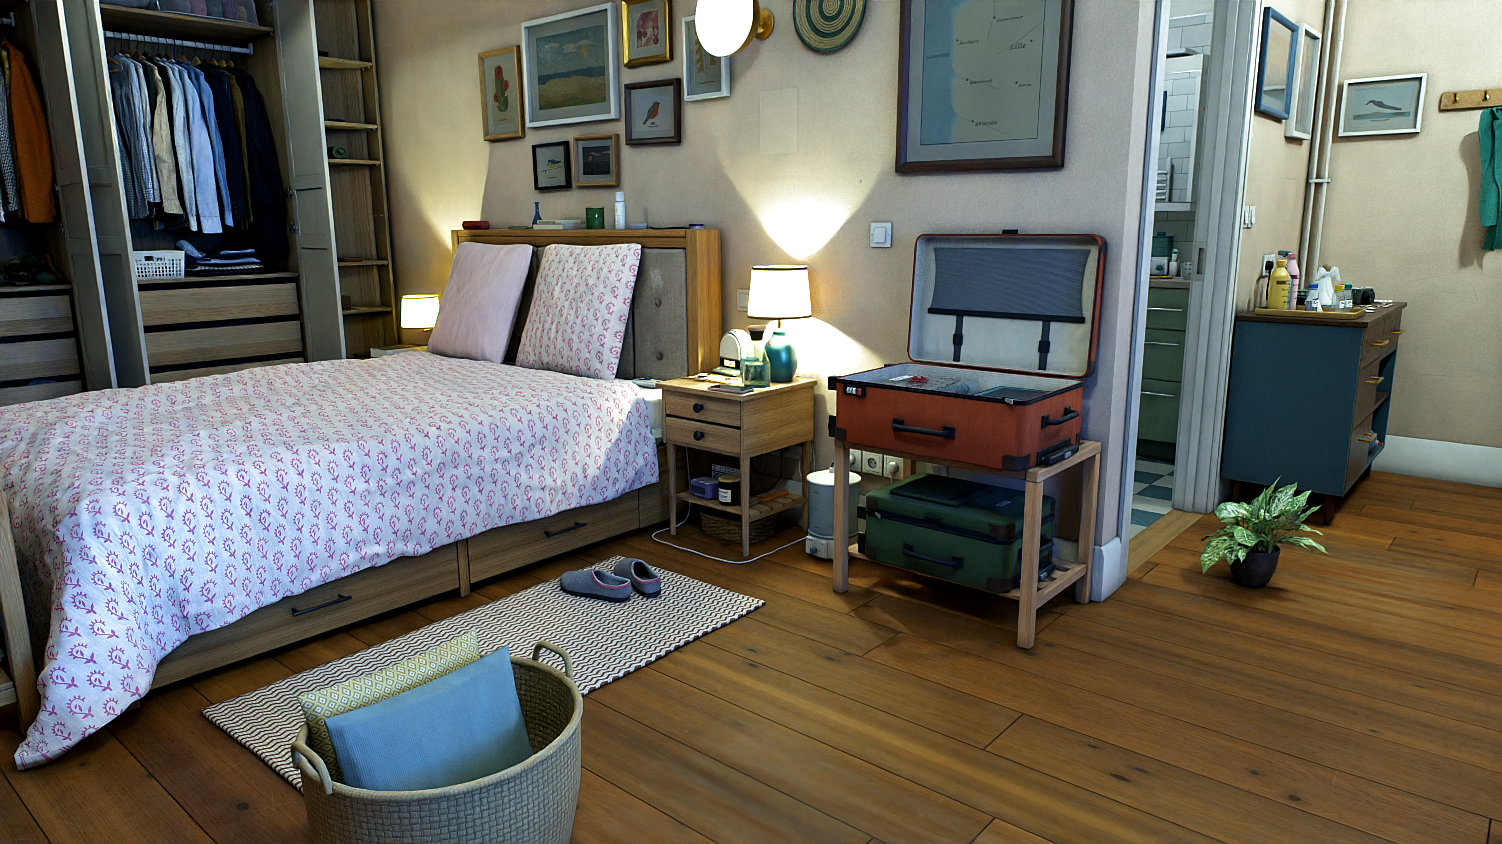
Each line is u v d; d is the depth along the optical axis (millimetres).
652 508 3547
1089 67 2669
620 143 3963
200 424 2837
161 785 1979
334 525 2562
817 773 2000
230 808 1897
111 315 4076
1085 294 2747
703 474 3740
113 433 2738
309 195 4663
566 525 3240
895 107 3091
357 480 2633
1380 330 3685
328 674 2438
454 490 2842
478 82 4539
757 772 2006
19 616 2124
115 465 2448
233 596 2353
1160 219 4799
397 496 2708
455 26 4589
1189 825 1819
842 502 2906
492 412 3041
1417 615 2765
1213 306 3590
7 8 4131
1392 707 2249
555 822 1584
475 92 4567
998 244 2911
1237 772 1991
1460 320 4064
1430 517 3662
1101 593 2872
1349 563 3184
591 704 2294
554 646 1812
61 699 2047
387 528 2674
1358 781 1956
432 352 4416
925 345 3103
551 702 1828
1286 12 3713
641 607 2855
